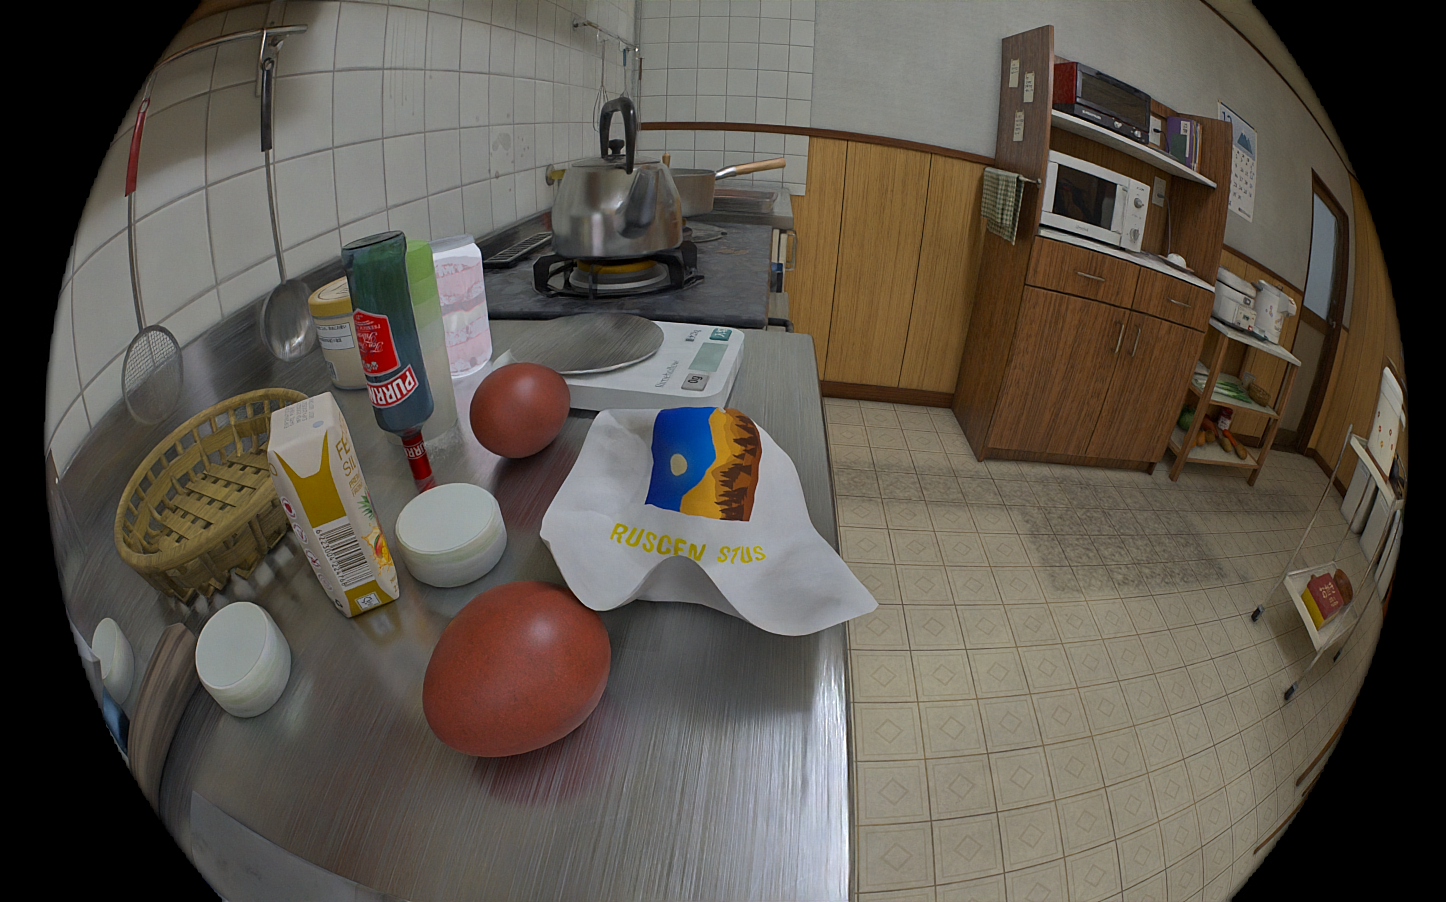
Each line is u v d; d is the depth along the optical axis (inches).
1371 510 45.32
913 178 69.02
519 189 39.61
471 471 12.65
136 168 5.12
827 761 6.90
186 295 11.21
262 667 5.95
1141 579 51.83
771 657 8.61
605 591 8.60
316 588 8.71
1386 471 16.80
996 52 56.03
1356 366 55.04
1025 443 70.46
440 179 28.19
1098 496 66.83
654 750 7.01
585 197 23.00
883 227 73.58
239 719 5.50
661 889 5.09
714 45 61.13
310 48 13.21
